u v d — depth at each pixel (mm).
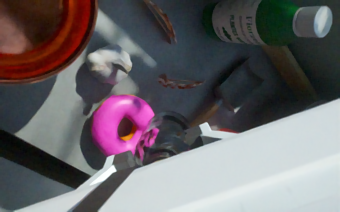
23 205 577
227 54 543
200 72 521
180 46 487
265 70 606
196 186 99
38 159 906
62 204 119
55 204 121
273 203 82
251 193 90
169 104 504
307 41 525
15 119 385
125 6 423
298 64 578
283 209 79
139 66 458
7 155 564
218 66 539
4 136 885
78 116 427
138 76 461
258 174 93
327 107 117
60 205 119
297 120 116
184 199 94
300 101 580
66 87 408
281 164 94
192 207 92
